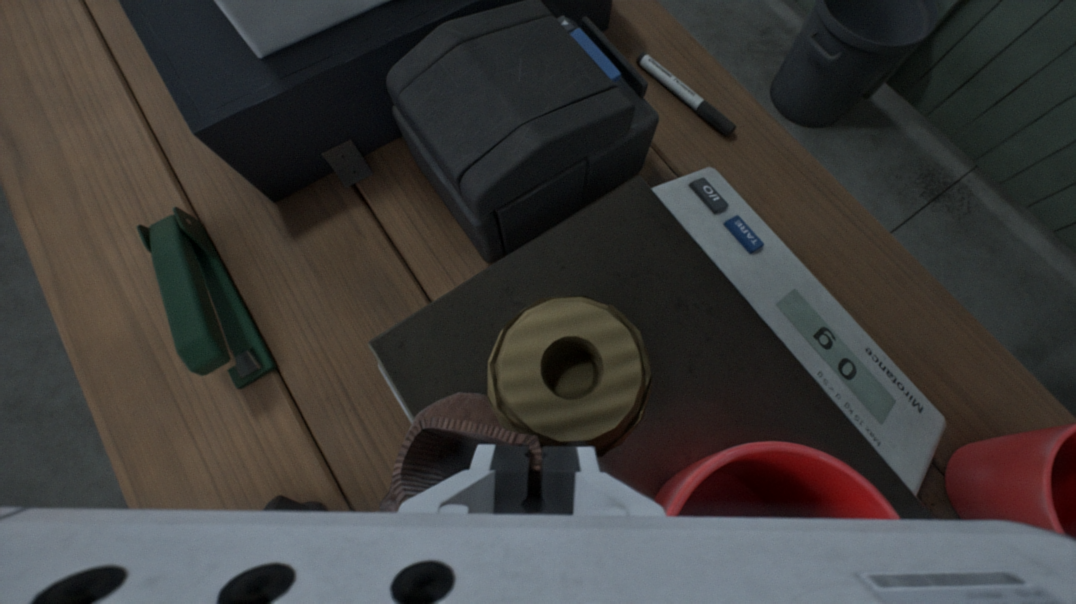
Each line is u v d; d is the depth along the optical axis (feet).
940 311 1.401
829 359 1.096
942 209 5.042
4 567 0.194
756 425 0.935
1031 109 4.353
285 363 1.268
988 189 5.152
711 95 1.631
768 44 5.709
